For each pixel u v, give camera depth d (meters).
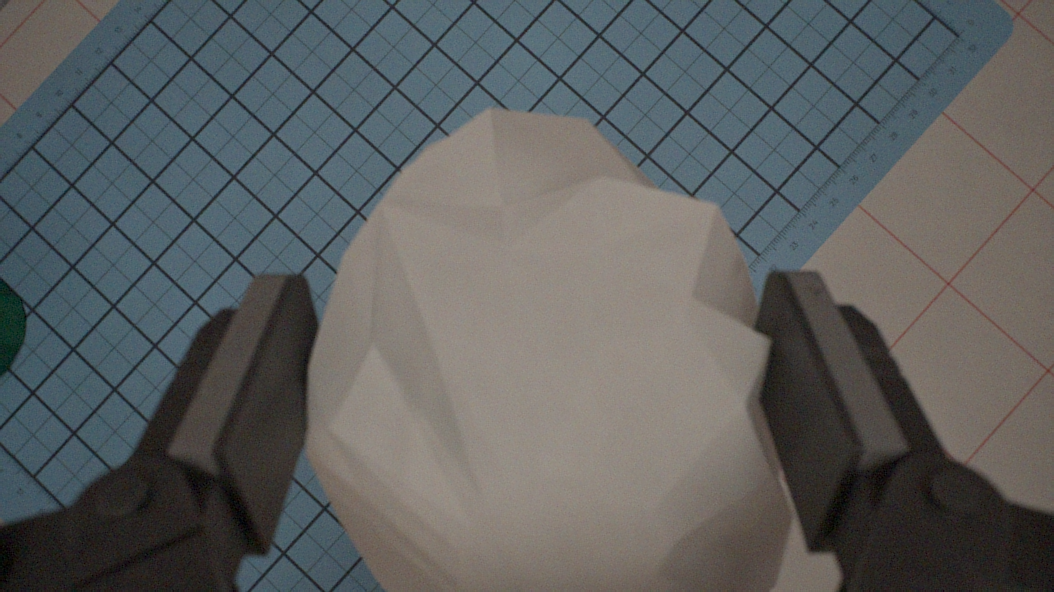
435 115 0.317
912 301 0.308
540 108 0.315
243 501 0.091
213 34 0.322
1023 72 0.312
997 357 0.306
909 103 0.311
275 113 0.319
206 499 0.084
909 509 0.077
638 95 0.314
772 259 0.309
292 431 0.108
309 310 0.117
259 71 0.320
